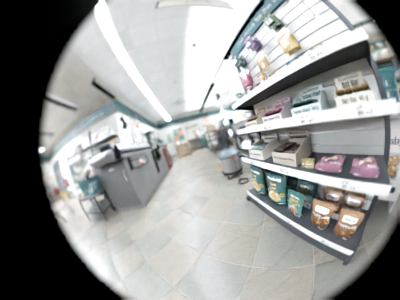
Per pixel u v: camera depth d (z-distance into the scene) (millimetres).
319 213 298
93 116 1656
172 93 4253
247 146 3005
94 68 678
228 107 9763
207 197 1185
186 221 786
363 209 159
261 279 193
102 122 1892
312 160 357
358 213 123
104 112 1902
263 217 665
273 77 404
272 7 271
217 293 134
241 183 1325
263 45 549
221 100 7880
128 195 947
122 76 1671
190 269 292
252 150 775
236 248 446
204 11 982
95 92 1280
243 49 742
